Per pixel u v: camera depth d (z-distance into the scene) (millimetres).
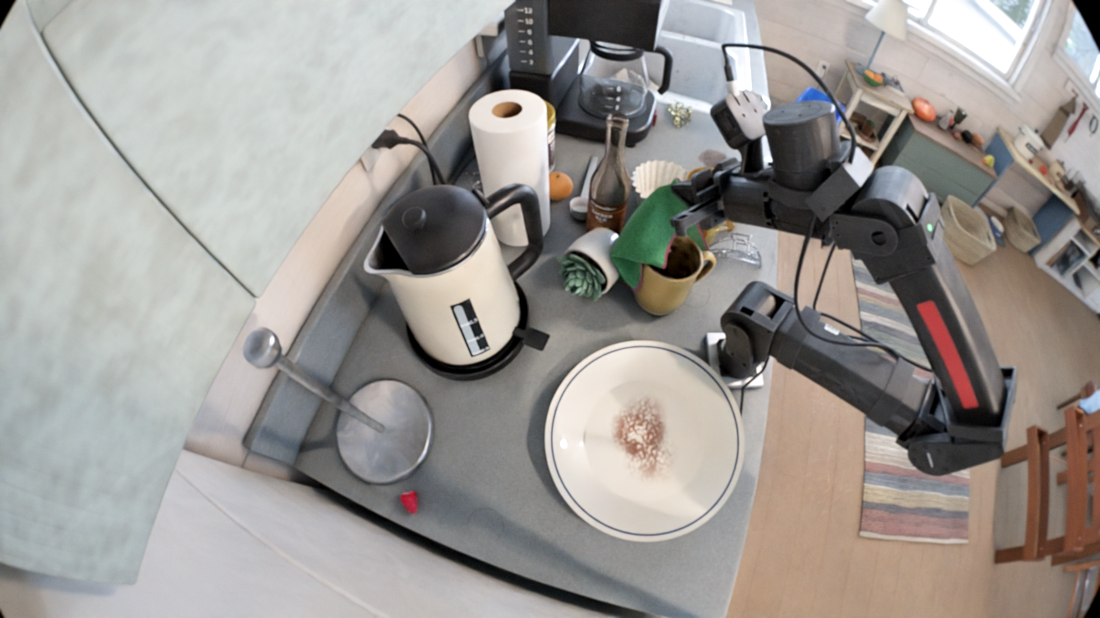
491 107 491
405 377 564
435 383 559
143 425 51
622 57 645
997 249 1777
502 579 471
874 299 1620
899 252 237
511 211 589
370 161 530
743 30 1077
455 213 407
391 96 98
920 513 1147
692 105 843
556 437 500
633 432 513
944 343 240
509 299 509
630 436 511
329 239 508
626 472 489
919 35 1395
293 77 66
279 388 454
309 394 514
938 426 281
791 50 1951
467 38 122
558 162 755
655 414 522
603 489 479
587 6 536
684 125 809
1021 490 1075
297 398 490
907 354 1478
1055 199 1425
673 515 453
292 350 478
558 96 750
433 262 384
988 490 1125
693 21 1256
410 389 543
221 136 55
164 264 51
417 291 408
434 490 491
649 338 580
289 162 74
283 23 57
